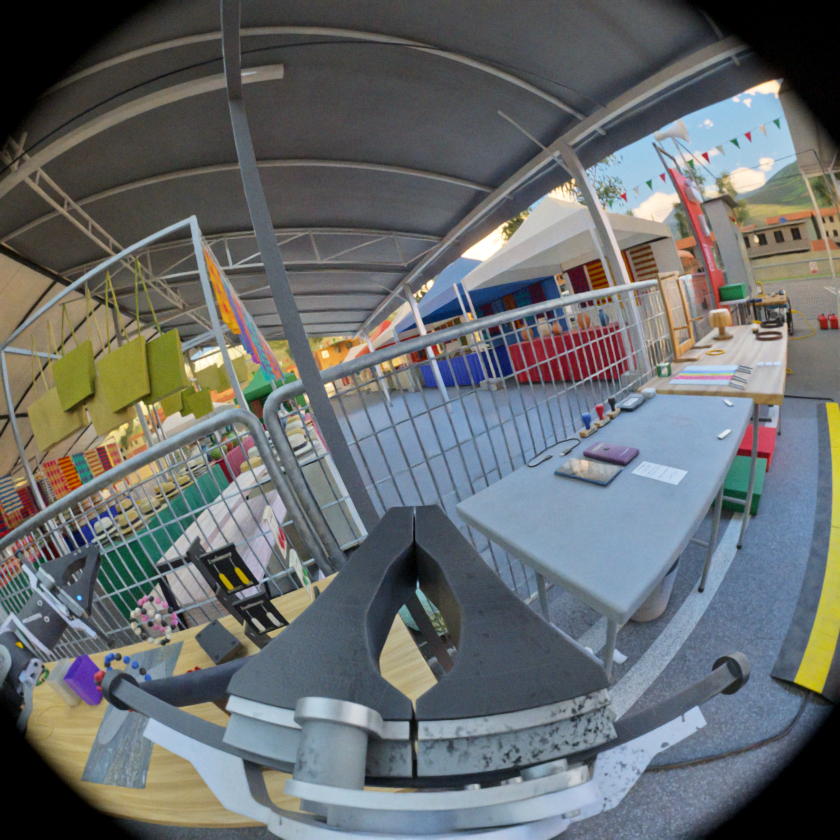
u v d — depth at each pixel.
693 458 0.498
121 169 0.983
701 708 0.365
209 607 0.674
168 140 0.978
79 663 0.250
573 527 0.501
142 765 0.127
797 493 0.719
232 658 0.378
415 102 1.231
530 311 0.875
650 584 0.313
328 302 5.752
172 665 0.368
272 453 0.658
